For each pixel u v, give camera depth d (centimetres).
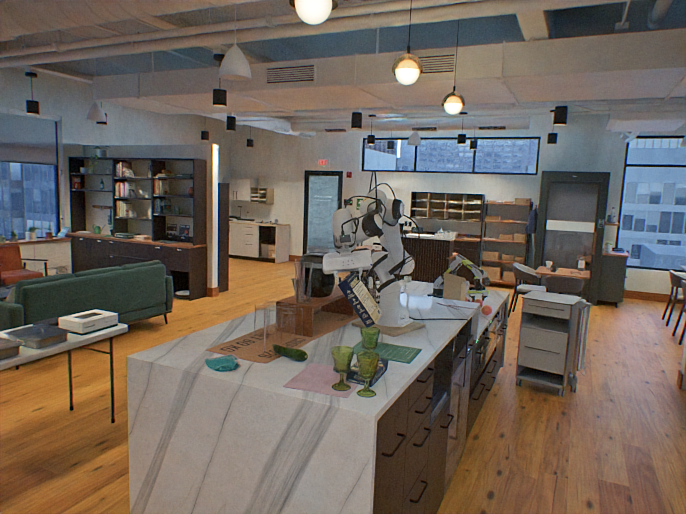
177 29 424.3
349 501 172.4
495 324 437.4
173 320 661.6
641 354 593.3
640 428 401.3
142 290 594.2
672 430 400.0
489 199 1012.4
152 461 211.7
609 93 509.3
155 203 800.3
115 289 559.0
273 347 220.4
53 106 837.4
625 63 415.1
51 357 508.7
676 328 674.3
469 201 1028.5
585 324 451.4
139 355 213.1
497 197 1005.4
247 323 268.6
